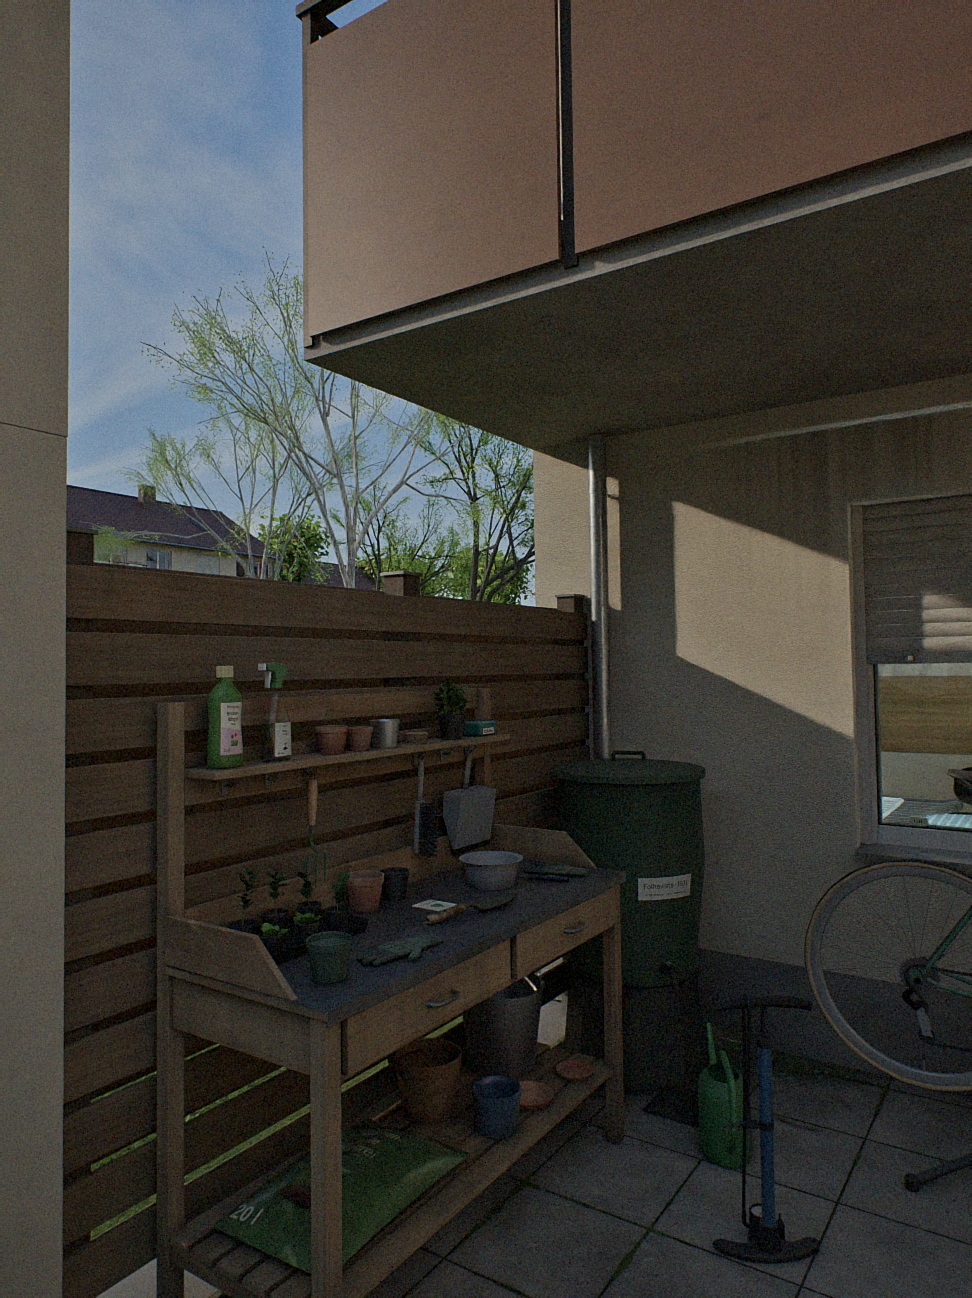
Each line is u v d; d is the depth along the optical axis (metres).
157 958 2.038
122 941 2.003
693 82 2.139
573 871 2.810
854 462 3.349
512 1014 2.730
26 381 1.833
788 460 3.489
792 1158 2.704
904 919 3.214
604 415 3.603
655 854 3.146
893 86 1.883
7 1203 1.748
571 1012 3.392
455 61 2.553
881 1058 2.635
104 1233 1.957
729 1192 2.534
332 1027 1.749
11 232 1.816
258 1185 2.191
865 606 3.387
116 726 2.007
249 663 2.337
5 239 1.806
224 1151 2.220
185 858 2.151
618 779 3.154
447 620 3.084
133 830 2.035
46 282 1.876
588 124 2.300
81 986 1.918
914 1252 2.266
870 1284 2.152
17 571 1.805
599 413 3.573
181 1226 2.022
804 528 3.448
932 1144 2.773
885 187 1.915
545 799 3.611
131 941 2.022
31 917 1.806
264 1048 1.844
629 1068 3.136
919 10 1.857
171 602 2.140
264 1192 2.061
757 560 3.549
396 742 2.598
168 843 2.027
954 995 3.117
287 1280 1.849
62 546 1.887
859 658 3.385
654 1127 2.896
